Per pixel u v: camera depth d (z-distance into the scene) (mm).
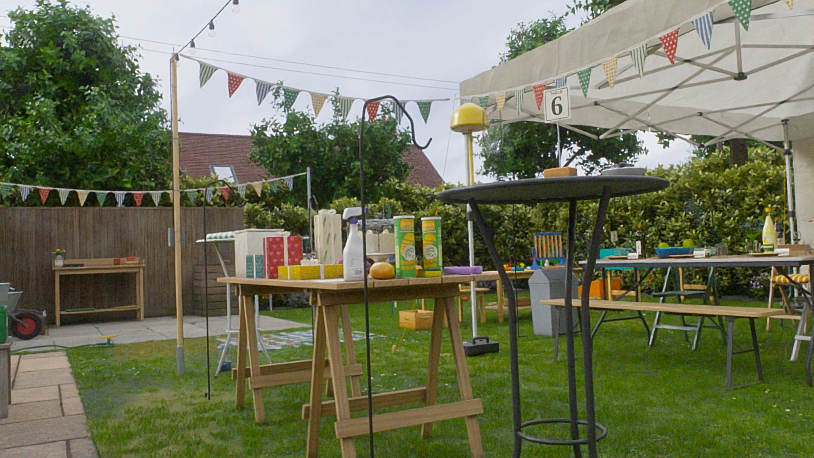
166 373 5125
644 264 4783
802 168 7578
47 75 17199
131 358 6057
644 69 6073
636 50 3909
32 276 10069
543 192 1893
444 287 2833
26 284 10023
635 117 6599
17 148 11828
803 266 7578
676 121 6952
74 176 12851
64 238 10302
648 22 3901
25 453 3053
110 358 6061
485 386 4099
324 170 16642
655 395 3693
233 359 5777
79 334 8460
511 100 5931
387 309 10312
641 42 3876
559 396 3760
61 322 10222
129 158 13140
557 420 1896
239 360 3729
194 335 7828
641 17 3947
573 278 6569
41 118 12577
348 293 2622
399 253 2509
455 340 2796
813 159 7477
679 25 3643
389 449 2895
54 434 3386
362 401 2855
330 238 3225
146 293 10823
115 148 12679
